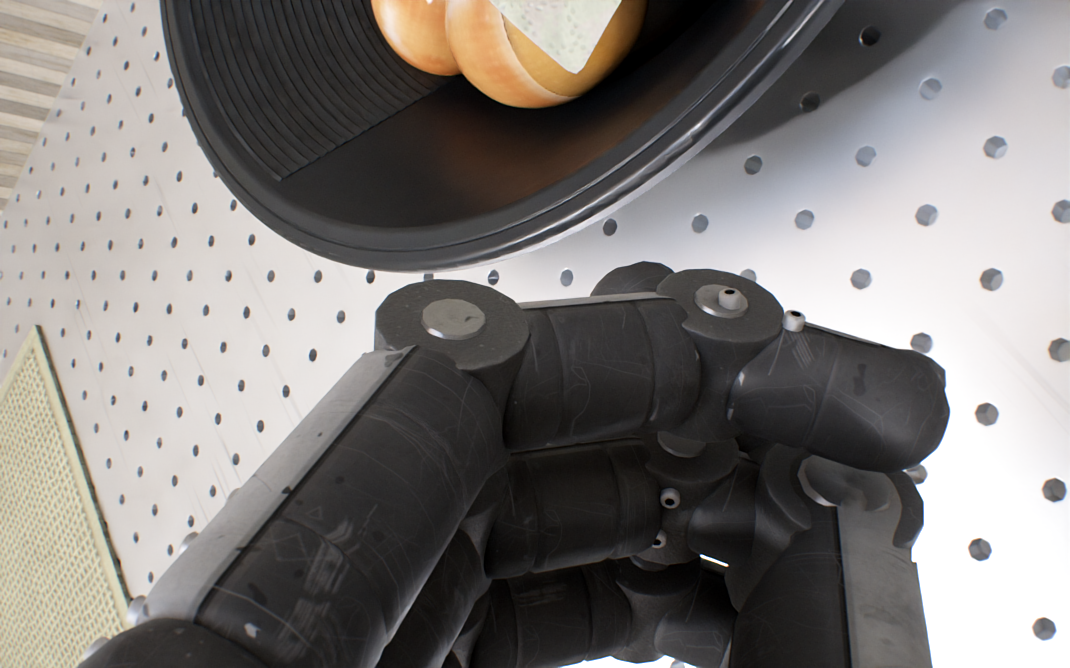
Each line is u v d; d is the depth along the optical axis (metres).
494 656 0.133
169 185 0.529
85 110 0.603
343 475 0.085
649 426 0.116
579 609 0.137
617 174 0.250
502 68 0.287
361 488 0.085
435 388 0.097
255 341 0.468
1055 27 0.251
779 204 0.299
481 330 0.106
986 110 0.261
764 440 0.133
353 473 0.085
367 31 0.402
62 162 0.619
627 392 0.110
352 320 0.423
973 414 0.258
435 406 0.095
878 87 0.281
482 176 0.309
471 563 0.114
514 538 0.120
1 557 0.634
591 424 0.111
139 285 0.542
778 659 0.104
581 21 0.246
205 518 0.484
